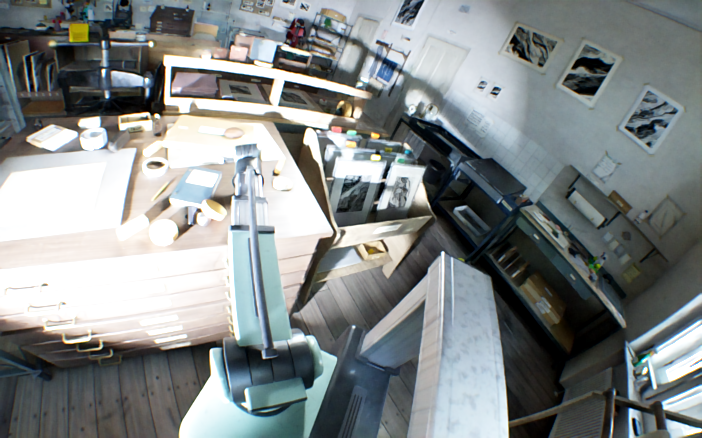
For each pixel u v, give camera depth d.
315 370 0.357
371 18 4.613
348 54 5.623
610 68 1.686
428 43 3.613
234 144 0.966
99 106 0.866
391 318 0.470
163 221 0.564
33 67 1.041
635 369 1.020
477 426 0.183
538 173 2.578
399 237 1.887
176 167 0.764
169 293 0.651
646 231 1.616
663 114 1.346
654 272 1.533
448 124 3.545
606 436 0.425
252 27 4.350
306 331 1.412
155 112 1.239
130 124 0.748
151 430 0.640
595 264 1.906
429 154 3.908
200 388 0.903
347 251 1.805
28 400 0.393
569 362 1.854
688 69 1.047
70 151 0.549
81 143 0.599
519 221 2.215
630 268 1.751
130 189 0.599
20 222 0.313
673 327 0.961
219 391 0.271
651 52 1.290
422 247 2.565
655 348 0.946
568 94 2.140
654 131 1.453
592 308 2.079
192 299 0.736
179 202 0.649
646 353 1.064
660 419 0.376
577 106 2.088
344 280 1.842
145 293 0.588
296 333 0.375
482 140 3.138
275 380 0.304
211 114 1.168
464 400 0.204
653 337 1.078
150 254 0.504
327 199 1.176
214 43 2.473
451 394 0.206
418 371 0.259
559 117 2.283
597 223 1.935
